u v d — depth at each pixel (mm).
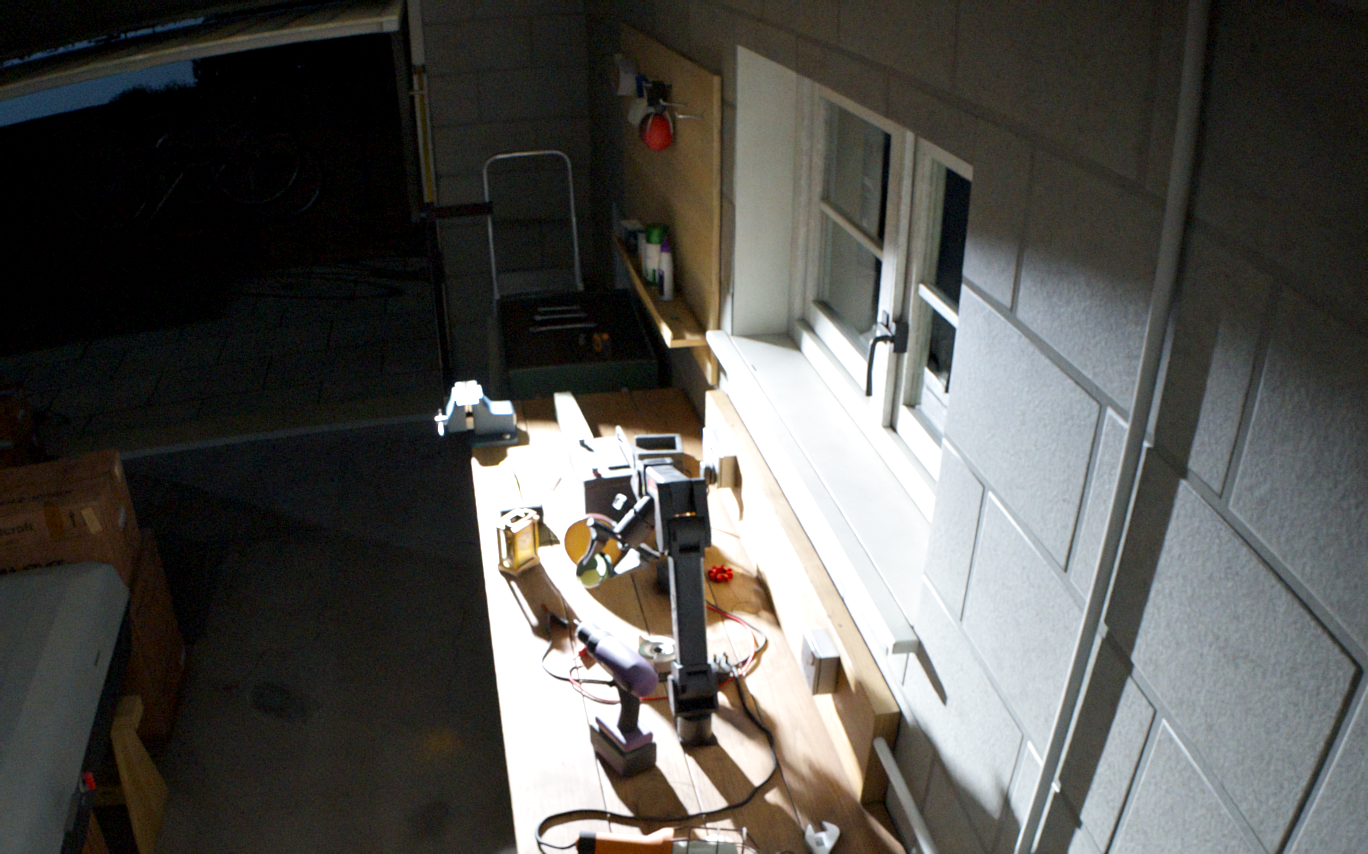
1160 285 901
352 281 6898
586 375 3331
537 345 3480
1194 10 734
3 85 2721
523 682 2214
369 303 6540
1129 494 1038
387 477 4790
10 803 2199
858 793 1917
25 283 7720
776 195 2416
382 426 5182
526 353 3433
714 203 2513
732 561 2513
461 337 4989
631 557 2288
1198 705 977
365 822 3221
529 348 3463
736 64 2217
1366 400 685
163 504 4739
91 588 2823
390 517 4526
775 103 2276
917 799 1770
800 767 1998
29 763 2300
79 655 2632
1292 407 776
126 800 3004
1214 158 800
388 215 8109
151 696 3418
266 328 6334
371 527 4473
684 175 2763
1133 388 1016
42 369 6186
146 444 5226
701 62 2479
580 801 1958
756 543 2437
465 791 3302
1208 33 752
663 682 2204
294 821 3235
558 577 2499
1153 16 821
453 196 4570
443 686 3678
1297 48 652
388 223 7937
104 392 5796
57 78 2722
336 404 5411
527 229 4702
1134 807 1114
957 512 1494
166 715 3509
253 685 3729
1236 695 913
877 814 1901
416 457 4919
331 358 5887
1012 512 1332
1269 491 827
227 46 2755
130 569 3318
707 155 2493
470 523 4457
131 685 3381
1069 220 1070
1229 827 941
